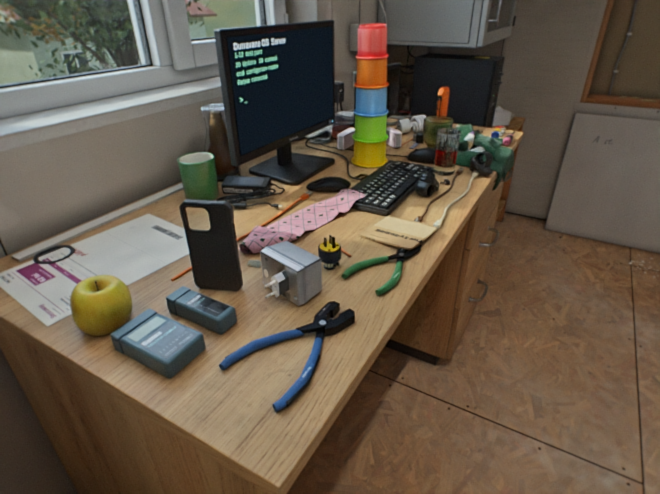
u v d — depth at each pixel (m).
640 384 1.440
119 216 0.896
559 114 2.237
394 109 1.447
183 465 0.558
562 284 1.948
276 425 0.454
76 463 0.875
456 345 1.507
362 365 0.528
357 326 0.590
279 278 0.607
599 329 1.681
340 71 1.643
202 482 0.549
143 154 0.977
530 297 1.866
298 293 0.616
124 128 0.920
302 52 1.045
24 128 0.765
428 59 1.804
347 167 1.140
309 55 1.073
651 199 2.127
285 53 0.990
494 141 1.276
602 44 2.129
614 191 2.195
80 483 0.942
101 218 0.882
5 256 0.764
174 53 1.107
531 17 2.116
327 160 1.169
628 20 2.040
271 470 0.410
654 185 2.105
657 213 2.130
